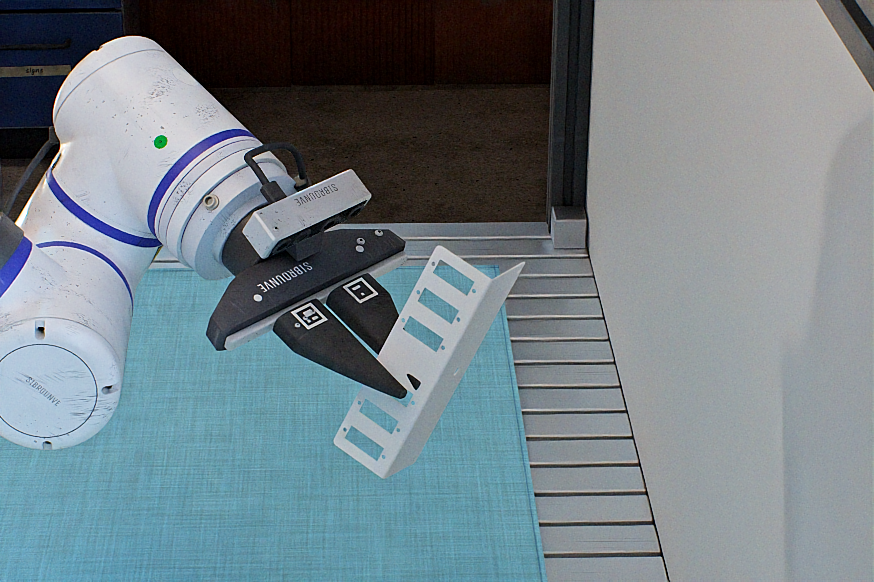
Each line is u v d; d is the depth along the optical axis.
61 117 1.500
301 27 4.830
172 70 1.497
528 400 2.030
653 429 1.840
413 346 1.407
